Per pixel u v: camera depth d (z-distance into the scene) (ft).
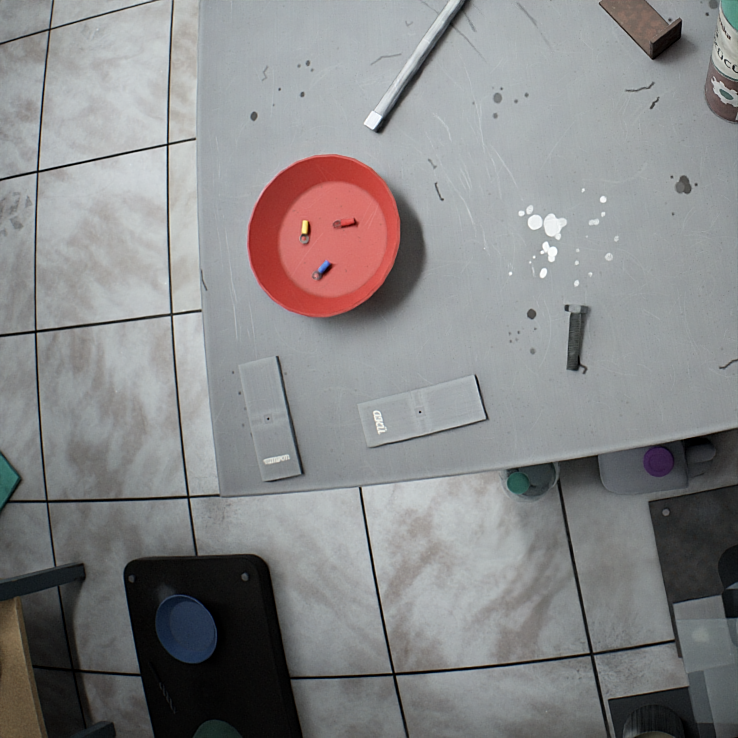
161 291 5.115
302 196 2.293
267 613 4.281
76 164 5.448
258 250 2.179
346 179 2.293
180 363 4.950
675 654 4.314
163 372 4.929
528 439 2.105
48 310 5.071
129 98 5.605
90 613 4.349
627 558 4.524
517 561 4.529
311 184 2.294
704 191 2.320
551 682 4.268
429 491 4.678
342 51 2.497
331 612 4.414
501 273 2.257
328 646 4.337
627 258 2.263
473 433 2.112
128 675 4.216
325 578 4.488
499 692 4.247
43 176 5.416
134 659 4.253
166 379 4.913
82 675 4.187
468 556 4.541
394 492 4.676
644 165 2.350
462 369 2.171
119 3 5.887
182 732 3.959
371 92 2.448
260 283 2.122
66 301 5.093
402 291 2.246
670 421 2.113
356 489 4.682
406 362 2.179
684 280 2.239
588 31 2.494
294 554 4.538
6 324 5.034
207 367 2.177
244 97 2.456
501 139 2.387
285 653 4.314
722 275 2.240
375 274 2.206
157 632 4.076
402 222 2.312
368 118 2.373
